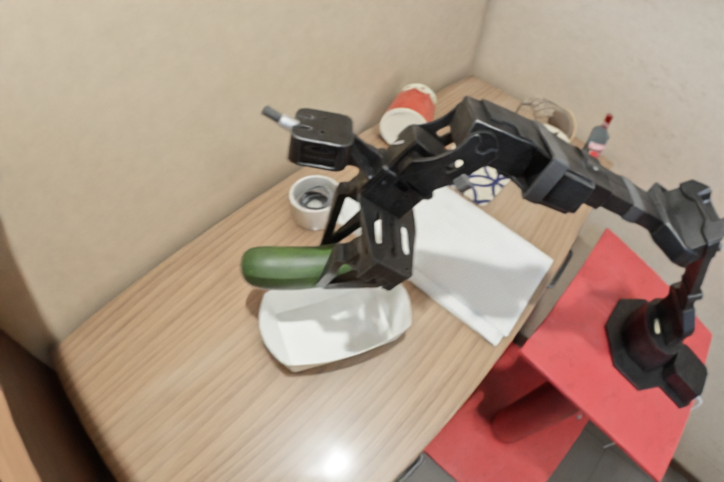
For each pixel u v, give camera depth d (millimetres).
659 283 722
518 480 1067
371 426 412
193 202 518
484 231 582
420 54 720
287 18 438
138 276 506
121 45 295
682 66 524
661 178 702
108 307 459
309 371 447
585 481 1054
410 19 622
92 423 357
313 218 549
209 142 477
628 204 312
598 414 538
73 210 357
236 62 428
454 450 1140
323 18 482
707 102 517
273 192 612
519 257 557
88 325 437
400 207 339
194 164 479
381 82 686
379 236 566
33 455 218
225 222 568
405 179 301
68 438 326
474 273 545
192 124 436
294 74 516
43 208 319
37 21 201
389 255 309
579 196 281
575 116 800
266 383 431
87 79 287
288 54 483
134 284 487
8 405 232
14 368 299
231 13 373
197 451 367
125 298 472
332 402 426
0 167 246
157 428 375
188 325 463
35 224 318
